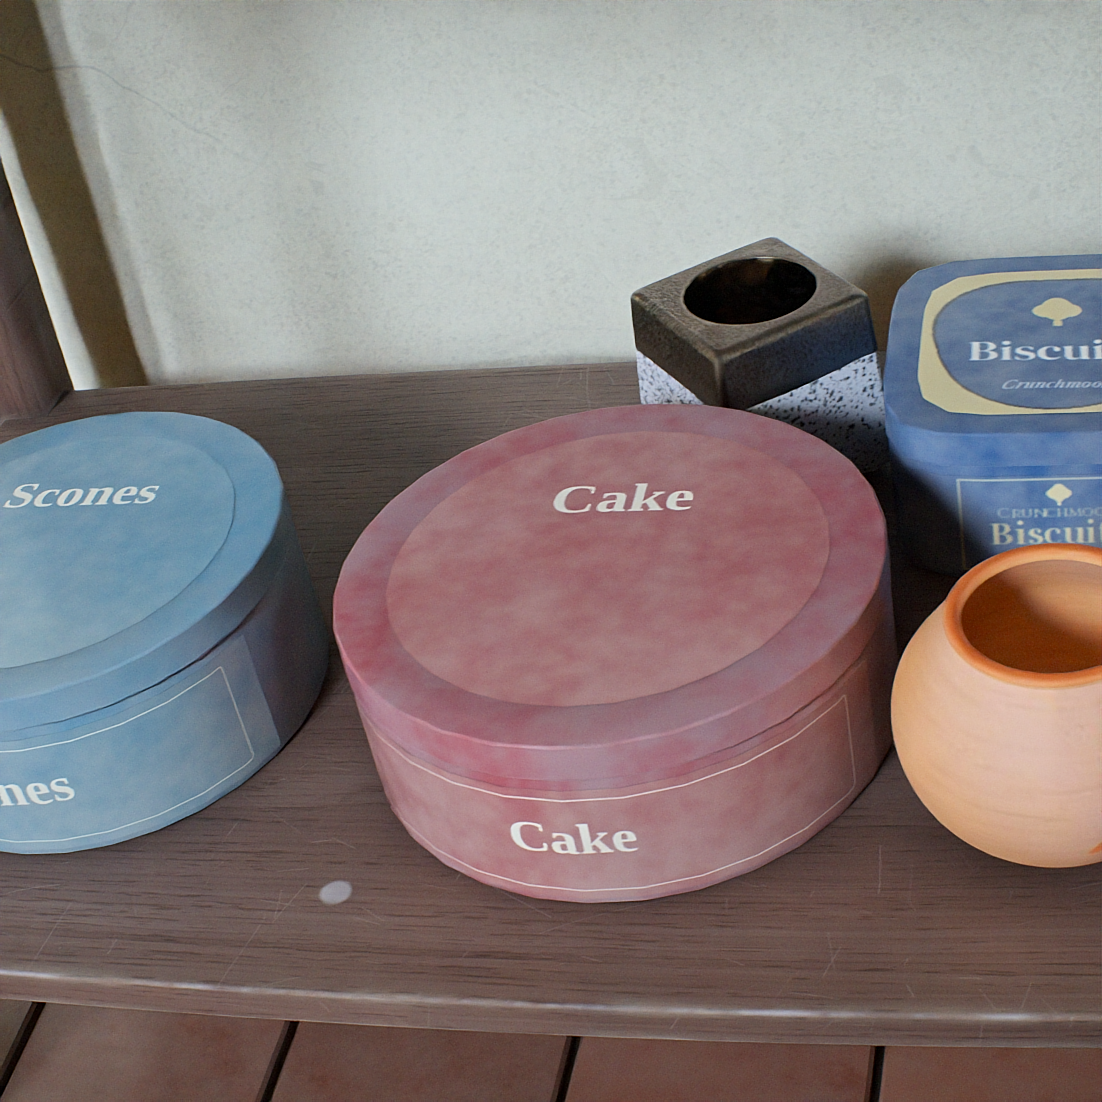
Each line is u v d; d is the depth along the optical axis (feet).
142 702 2.607
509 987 2.381
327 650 2.968
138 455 2.981
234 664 2.690
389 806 2.681
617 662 2.417
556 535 2.651
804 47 3.320
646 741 2.303
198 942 2.532
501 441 2.859
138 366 4.019
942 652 2.264
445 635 2.520
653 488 2.699
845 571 2.479
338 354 3.902
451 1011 2.392
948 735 2.230
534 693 2.398
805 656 2.362
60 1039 3.415
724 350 2.865
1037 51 3.235
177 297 3.895
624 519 2.653
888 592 2.511
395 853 2.605
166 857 2.674
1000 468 2.723
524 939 2.441
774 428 2.762
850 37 3.291
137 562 2.749
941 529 2.812
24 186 3.804
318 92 3.557
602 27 3.372
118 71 3.608
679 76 3.400
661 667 2.395
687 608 2.477
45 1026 3.446
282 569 2.781
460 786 2.421
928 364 2.857
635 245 3.622
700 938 2.391
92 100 3.656
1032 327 2.888
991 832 2.236
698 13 3.321
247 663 2.710
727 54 3.357
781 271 3.068
